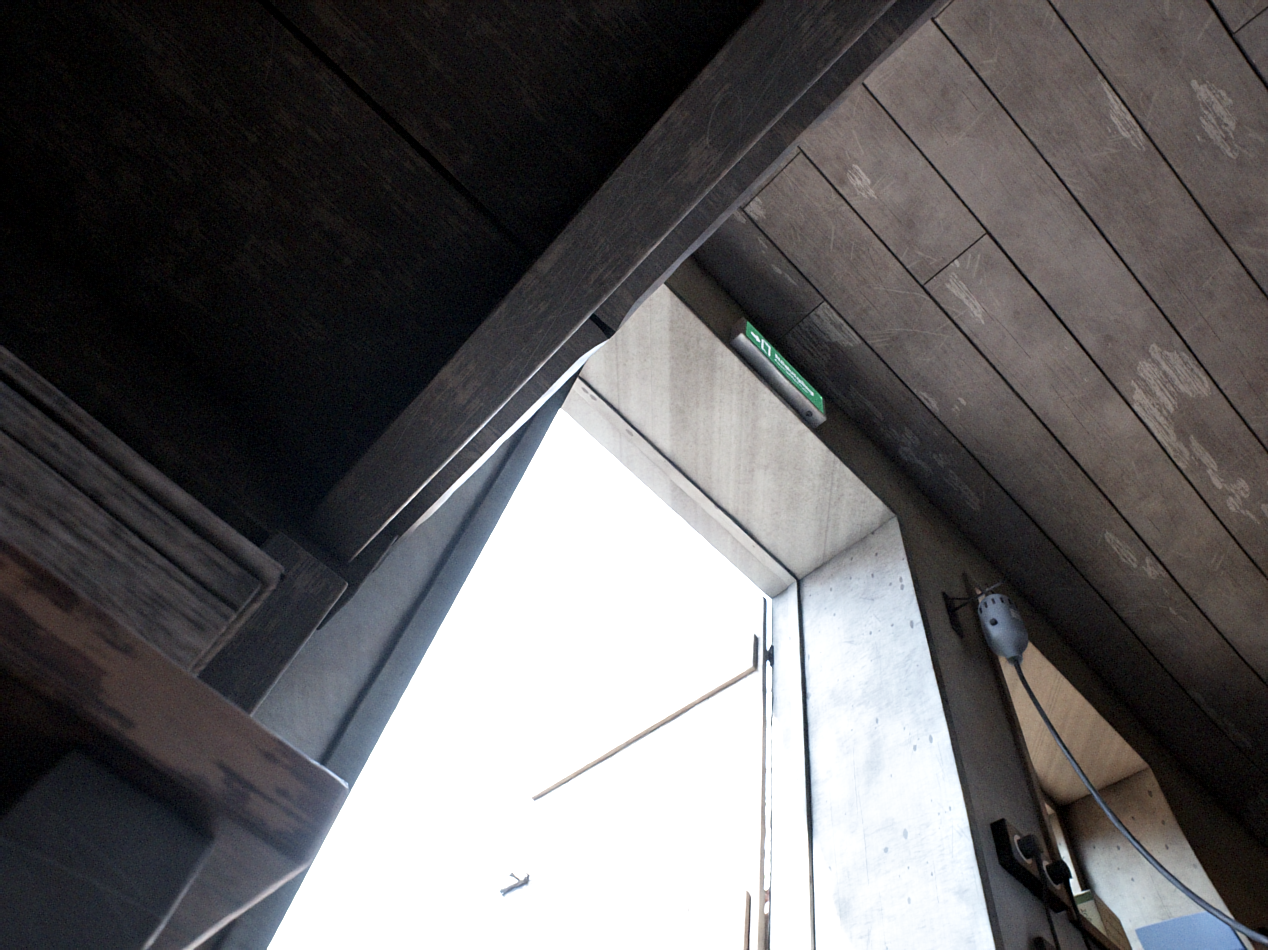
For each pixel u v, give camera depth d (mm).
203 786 179
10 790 189
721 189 535
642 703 2361
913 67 1976
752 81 438
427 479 604
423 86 532
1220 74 1885
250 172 579
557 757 2525
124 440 605
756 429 2066
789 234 2222
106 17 540
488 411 566
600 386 2074
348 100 544
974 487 2514
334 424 676
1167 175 1999
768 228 2223
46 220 623
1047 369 2295
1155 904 2229
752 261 2273
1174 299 2143
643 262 567
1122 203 2049
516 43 510
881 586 1964
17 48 561
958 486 2520
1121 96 1932
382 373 645
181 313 646
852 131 2071
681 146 460
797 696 1895
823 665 1924
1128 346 2226
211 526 281
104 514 259
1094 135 1983
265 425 688
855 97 2031
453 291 600
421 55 522
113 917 161
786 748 1820
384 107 542
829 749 1709
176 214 604
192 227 607
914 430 2450
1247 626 2605
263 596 293
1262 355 2178
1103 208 2062
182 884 172
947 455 2474
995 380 2335
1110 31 1871
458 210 570
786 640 2120
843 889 1426
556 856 2157
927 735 1526
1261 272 2077
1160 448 2355
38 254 623
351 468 610
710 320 2045
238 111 558
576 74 514
